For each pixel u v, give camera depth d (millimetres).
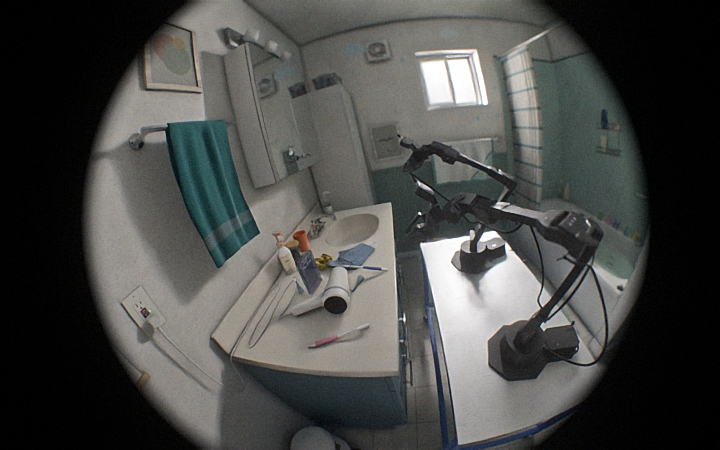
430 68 1576
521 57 1019
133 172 302
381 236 1056
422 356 1158
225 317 539
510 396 335
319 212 1544
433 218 582
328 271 862
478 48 1330
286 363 462
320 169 1517
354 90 1637
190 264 467
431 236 542
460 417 337
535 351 363
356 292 705
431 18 1263
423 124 1711
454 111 1626
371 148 1846
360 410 603
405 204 2029
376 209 1435
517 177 1674
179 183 410
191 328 408
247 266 727
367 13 1143
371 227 1419
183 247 452
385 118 1723
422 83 1555
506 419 284
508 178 663
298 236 1026
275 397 629
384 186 1976
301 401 625
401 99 1638
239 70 629
